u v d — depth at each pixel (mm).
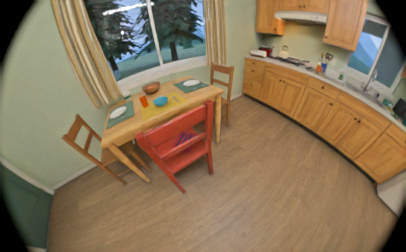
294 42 1332
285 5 901
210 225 801
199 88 1050
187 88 1079
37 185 586
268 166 1163
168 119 866
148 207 928
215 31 1158
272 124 1670
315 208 703
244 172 1154
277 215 770
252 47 1789
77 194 924
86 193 960
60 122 733
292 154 1223
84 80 670
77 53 549
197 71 1522
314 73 1021
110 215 817
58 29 307
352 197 599
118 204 922
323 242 449
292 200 834
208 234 744
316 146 1237
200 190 1056
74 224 630
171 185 1110
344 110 813
